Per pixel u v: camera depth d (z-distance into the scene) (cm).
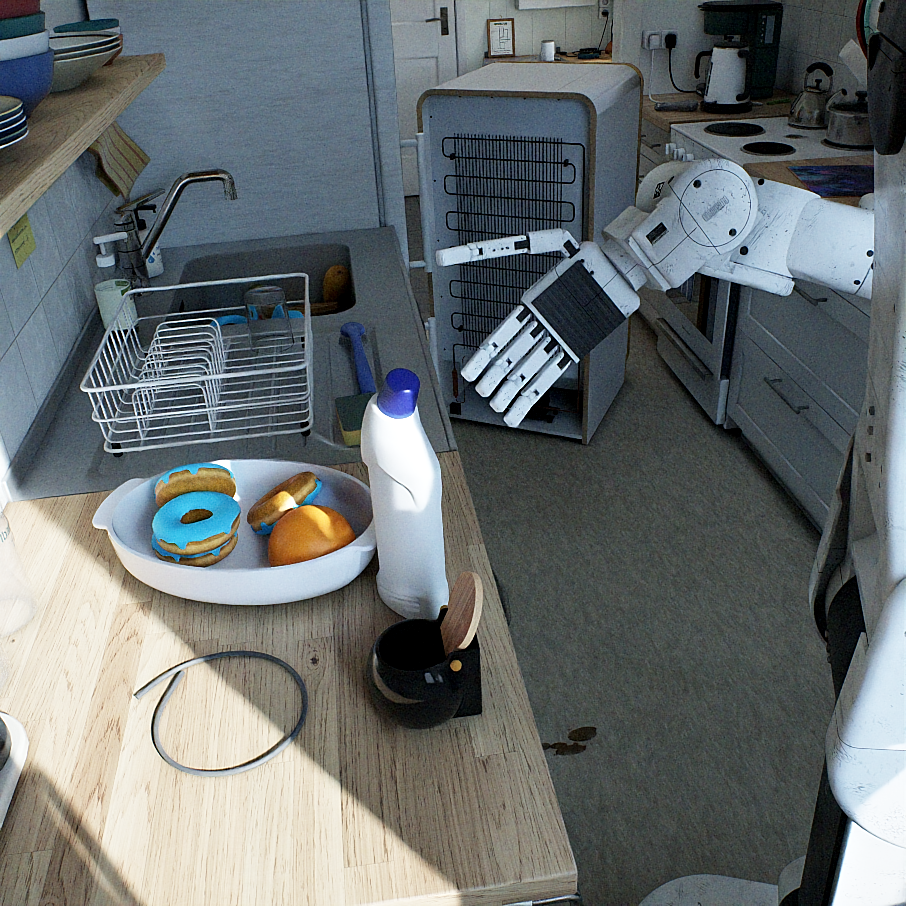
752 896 120.5
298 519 97.6
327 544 96.6
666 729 193.8
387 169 208.9
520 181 264.4
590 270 80.7
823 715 194.5
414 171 555.1
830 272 79.9
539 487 276.7
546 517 263.1
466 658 79.4
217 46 190.3
